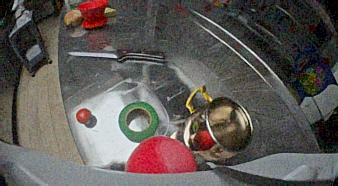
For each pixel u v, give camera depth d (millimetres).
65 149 739
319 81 130
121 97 215
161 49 327
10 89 543
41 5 1321
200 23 267
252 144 222
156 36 364
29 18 485
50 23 1731
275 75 182
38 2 1146
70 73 214
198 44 312
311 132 132
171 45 351
